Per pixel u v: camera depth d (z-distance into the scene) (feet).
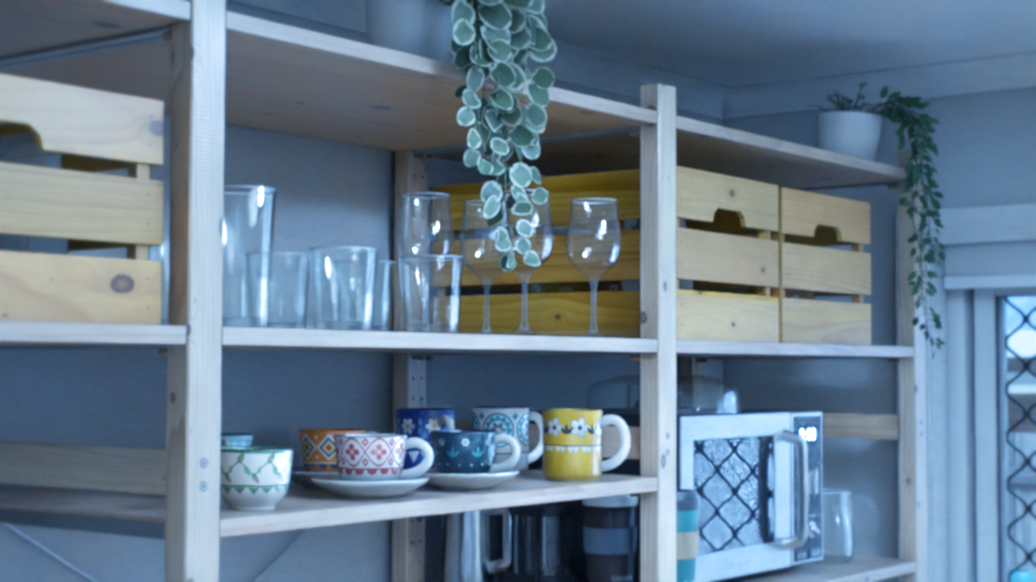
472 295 8.331
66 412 6.863
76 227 4.981
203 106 5.289
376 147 8.296
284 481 5.657
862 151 9.458
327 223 8.128
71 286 4.961
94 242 5.413
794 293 9.088
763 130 11.024
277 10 7.873
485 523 8.360
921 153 9.302
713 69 10.328
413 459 7.127
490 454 6.621
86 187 5.014
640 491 7.268
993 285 10.008
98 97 5.059
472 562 8.321
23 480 5.782
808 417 9.084
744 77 10.609
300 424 7.944
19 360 6.687
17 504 5.874
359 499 6.122
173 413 5.245
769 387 10.919
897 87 10.400
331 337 5.738
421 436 7.123
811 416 9.113
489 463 6.621
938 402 10.288
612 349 7.123
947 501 10.357
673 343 7.506
